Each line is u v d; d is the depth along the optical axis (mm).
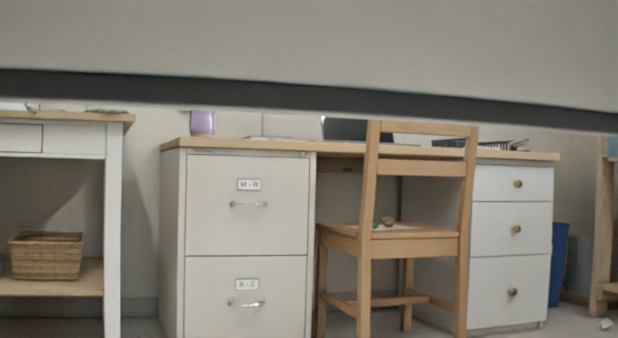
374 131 1909
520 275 2357
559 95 552
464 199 2035
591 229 3251
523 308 2364
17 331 2198
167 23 332
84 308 2489
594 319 2541
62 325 2341
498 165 2322
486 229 2307
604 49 343
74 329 2295
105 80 508
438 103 596
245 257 2033
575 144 3211
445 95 596
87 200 2505
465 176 2024
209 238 1999
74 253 1906
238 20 324
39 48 401
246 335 2035
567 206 3196
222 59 441
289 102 553
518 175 2349
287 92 552
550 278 2822
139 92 516
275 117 2728
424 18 305
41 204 2452
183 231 1976
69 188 2484
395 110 582
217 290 2007
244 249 2032
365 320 1933
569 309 2771
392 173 1947
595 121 656
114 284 1798
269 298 2056
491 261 2315
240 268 2028
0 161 2404
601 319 2534
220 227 2009
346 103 568
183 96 526
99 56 433
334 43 376
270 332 2058
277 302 2064
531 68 425
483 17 295
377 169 1933
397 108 583
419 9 288
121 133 1803
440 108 596
